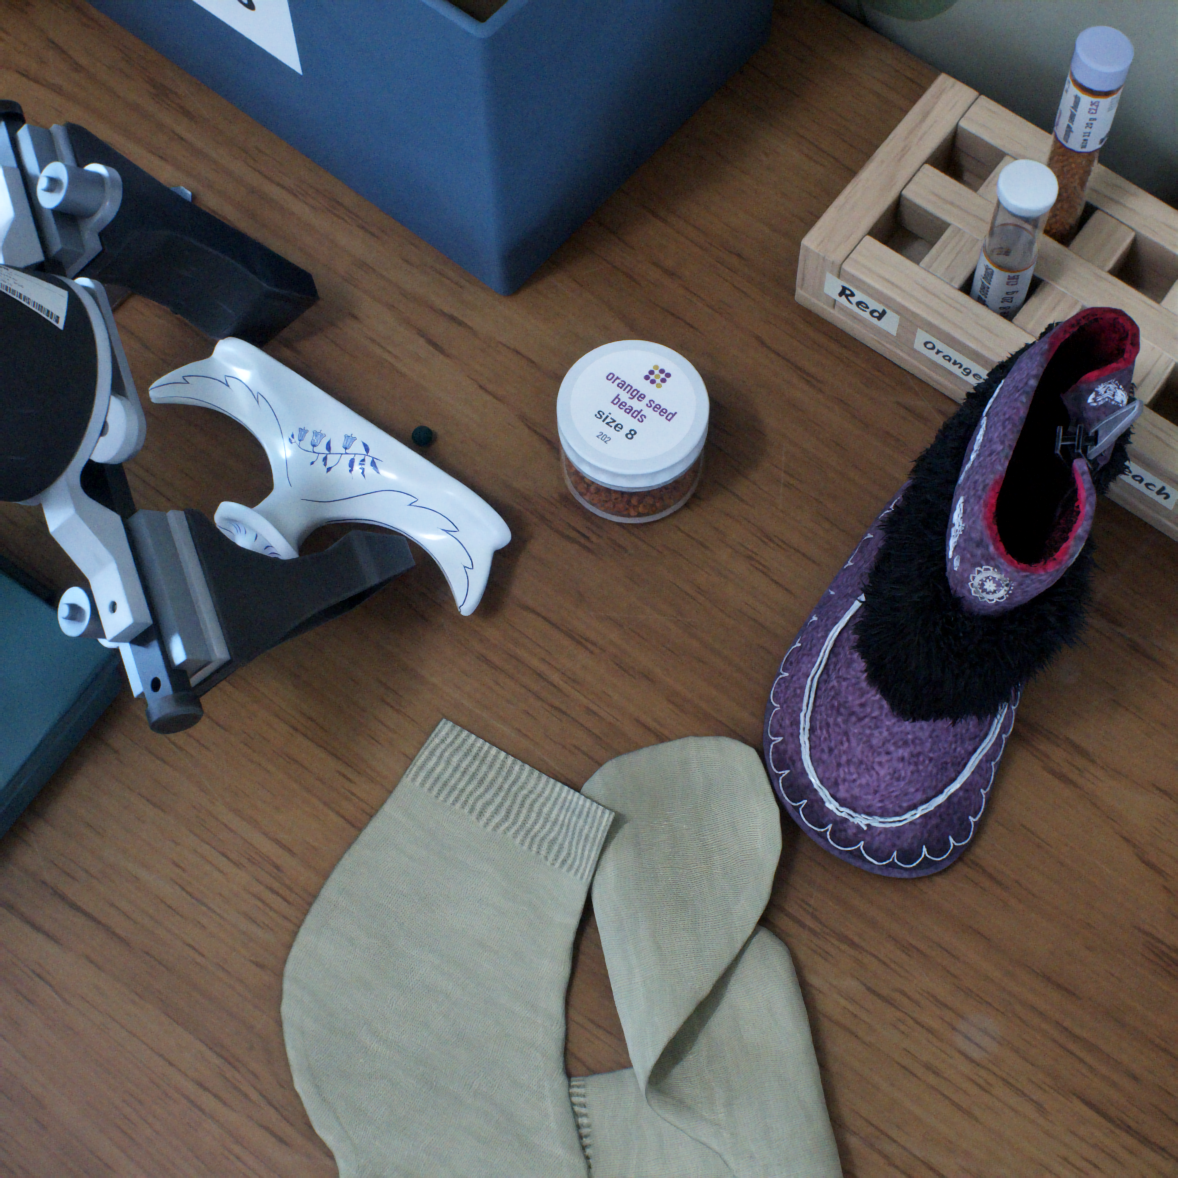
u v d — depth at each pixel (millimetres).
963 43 677
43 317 516
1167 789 598
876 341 643
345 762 603
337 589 574
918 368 640
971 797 584
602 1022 575
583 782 600
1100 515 629
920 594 544
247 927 586
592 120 623
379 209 669
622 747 604
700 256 662
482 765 600
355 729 606
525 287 658
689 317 654
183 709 521
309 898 589
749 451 637
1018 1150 561
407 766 602
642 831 585
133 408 529
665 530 628
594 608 619
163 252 603
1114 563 623
